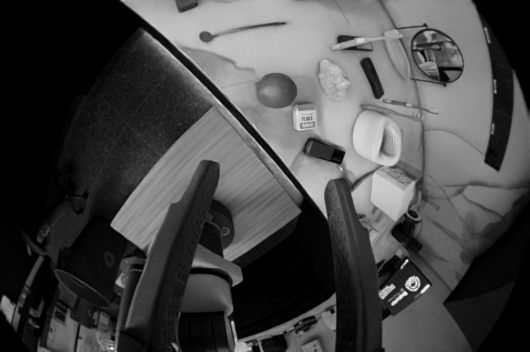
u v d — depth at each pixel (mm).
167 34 183
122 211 347
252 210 438
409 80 319
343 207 77
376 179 426
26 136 282
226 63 236
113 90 823
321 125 328
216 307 199
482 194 184
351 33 236
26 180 395
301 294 1236
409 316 660
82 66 439
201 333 147
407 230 610
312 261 1376
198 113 1097
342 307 51
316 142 322
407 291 728
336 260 69
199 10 174
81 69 449
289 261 1580
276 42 233
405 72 295
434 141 397
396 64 274
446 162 373
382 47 258
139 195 343
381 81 306
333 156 348
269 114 294
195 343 132
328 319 1066
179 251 55
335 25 225
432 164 473
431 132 391
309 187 393
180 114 1067
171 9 158
